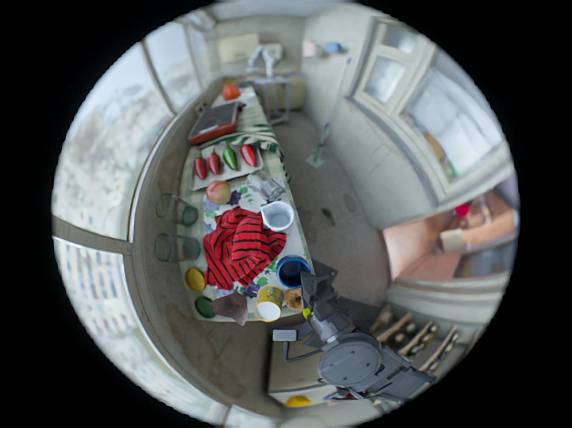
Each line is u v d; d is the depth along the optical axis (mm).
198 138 409
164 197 300
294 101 1700
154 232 232
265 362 400
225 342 285
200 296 270
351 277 1068
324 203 1316
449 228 1148
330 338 104
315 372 232
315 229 1222
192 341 153
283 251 330
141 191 196
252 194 381
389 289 972
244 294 285
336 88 859
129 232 155
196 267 301
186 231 334
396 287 889
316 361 336
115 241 86
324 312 119
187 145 450
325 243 1180
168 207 318
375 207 1119
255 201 374
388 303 861
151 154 245
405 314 571
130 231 157
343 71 566
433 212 492
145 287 132
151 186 235
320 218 1261
